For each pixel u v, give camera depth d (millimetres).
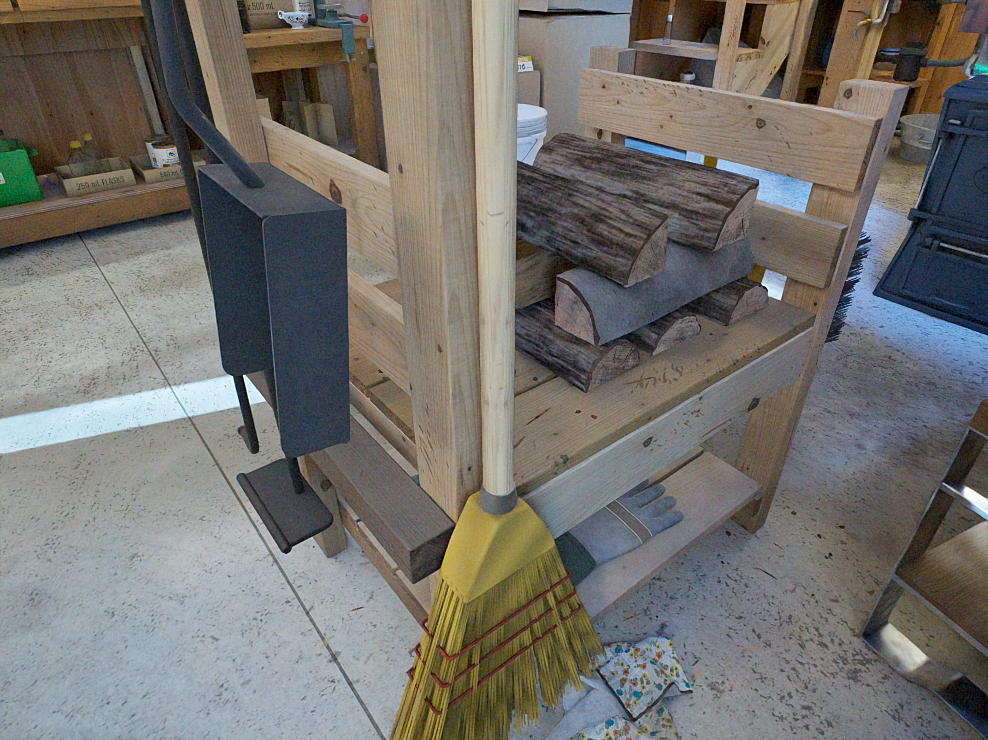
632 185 831
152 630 957
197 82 506
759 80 3058
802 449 1295
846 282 901
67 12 1861
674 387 725
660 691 852
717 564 1055
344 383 431
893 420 1373
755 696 868
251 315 502
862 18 2926
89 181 2204
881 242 2202
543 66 2562
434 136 369
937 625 958
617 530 944
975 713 818
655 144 3319
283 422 415
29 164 2099
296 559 1067
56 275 2010
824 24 3978
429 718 558
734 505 1011
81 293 1903
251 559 1068
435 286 431
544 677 659
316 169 624
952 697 836
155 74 2656
